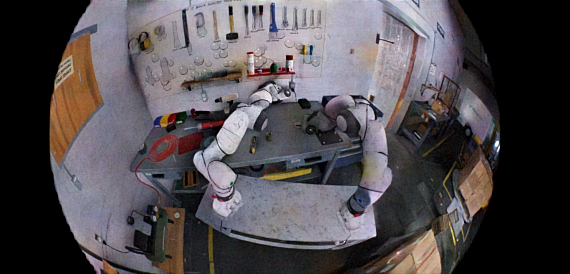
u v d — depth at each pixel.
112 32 0.365
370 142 0.457
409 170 1.711
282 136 1.124
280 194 0.857
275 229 0.679
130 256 0.354
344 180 1.755
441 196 1.079
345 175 1.817
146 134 1.161
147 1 0.477
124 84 0.762
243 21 0.925
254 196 0.845
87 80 0.259
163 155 0.929
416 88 1.731
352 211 0.617
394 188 1.523
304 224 0.696
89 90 0.308
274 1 0.841
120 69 0.659
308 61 1.263
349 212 0.638
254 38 1.045
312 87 1.484
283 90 1.016
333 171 1.886
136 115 0.993
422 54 1.289
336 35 1.121
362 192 0.467
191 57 1.019
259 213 0.756
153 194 1.087
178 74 1.081
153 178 0.908
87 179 0.262
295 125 1.076
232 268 0.931
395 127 2.461
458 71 1.475
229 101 1.254
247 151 1.003
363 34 1.112
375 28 1.052
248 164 0.952
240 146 1.041
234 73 1.220
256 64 1.206
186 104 1.322
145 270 0.403
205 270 0.855
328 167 1.436
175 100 1.258
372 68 1.407
